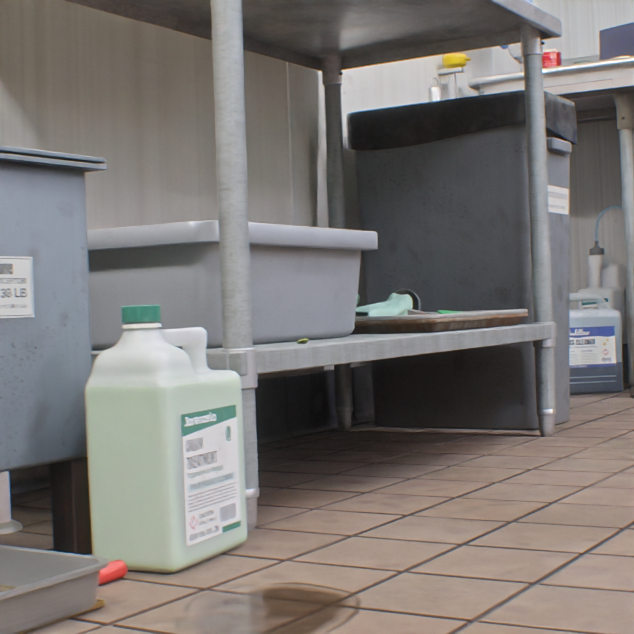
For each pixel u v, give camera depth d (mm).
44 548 1497
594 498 1723
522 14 2351
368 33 2593
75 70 2148
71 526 1435
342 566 1350
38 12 2069
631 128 3370
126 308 1363
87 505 1452
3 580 1257
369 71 3100
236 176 1560
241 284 1561
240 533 1457
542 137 2522
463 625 1079
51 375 1400
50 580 1098
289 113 2759
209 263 1687
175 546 1322
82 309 1450
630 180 3367
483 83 3533
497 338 2268
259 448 2513
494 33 2630
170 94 2385
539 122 2520
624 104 3362
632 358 3371
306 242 1855
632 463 2073
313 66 2818
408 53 2746
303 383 2757
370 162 2841
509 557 1352
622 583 1199
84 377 1449
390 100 3195
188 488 1348
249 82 2626
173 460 1324
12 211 1354
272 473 2128
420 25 2533
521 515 1614
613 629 1033
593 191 4036
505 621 1079
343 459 2283
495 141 2668
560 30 2540
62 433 1413
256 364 1576
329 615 1123
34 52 2059
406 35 2625
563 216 2772
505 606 1133
